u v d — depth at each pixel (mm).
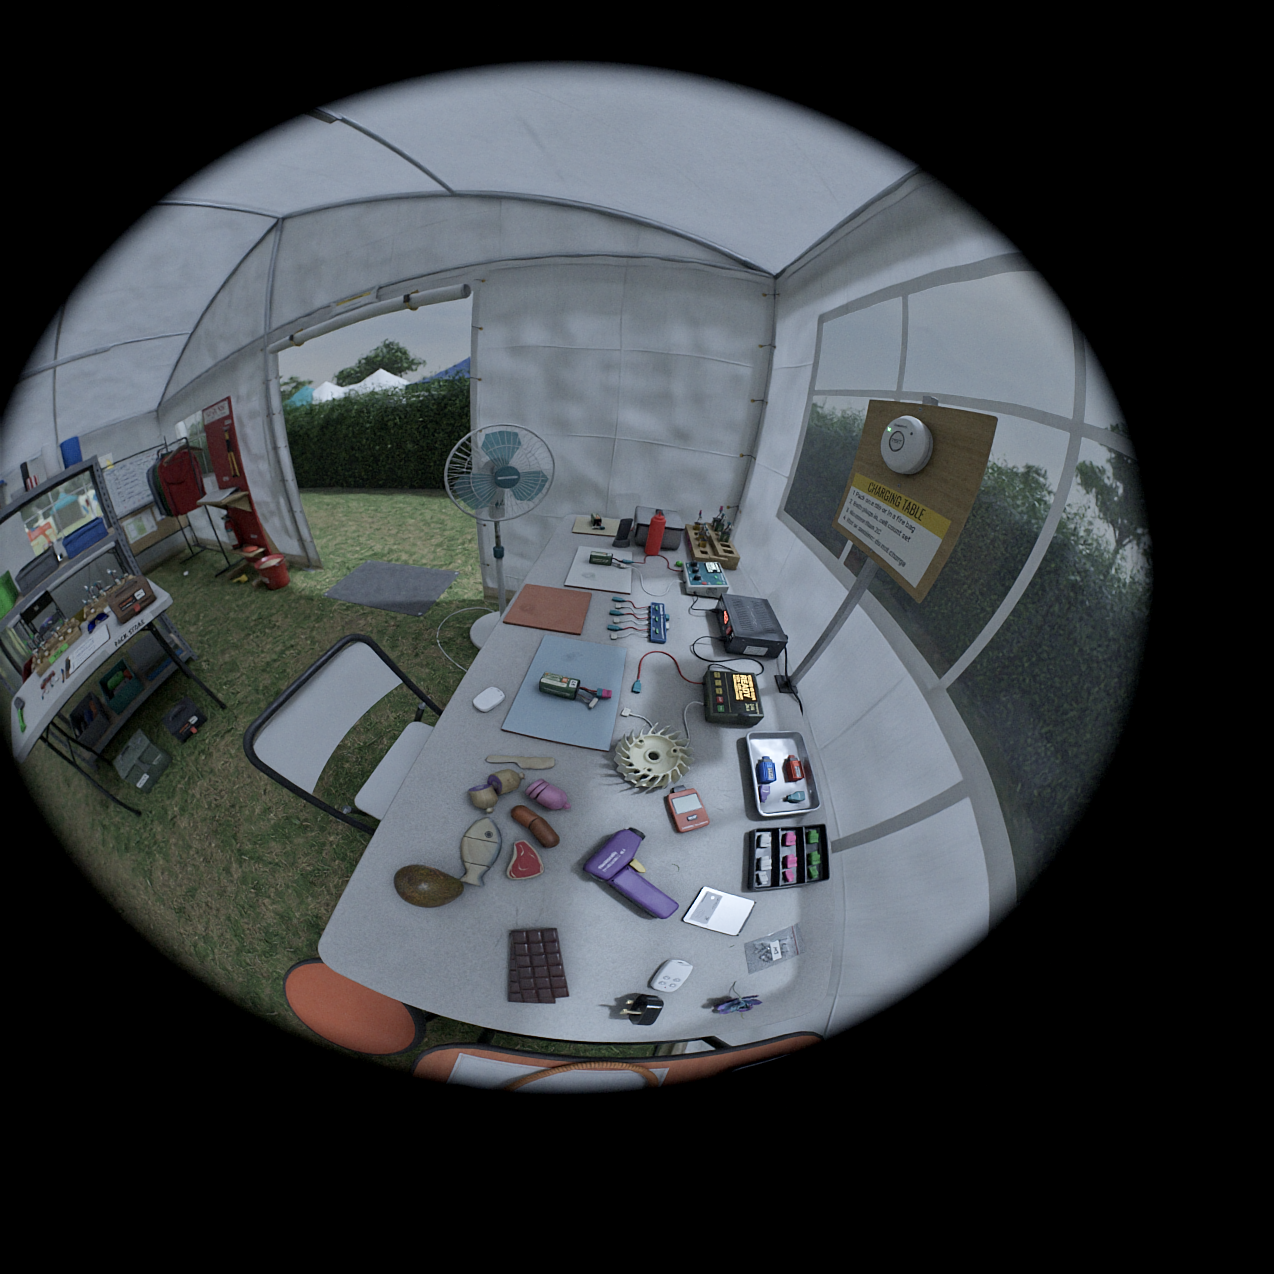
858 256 274
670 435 1321
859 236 219
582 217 744
